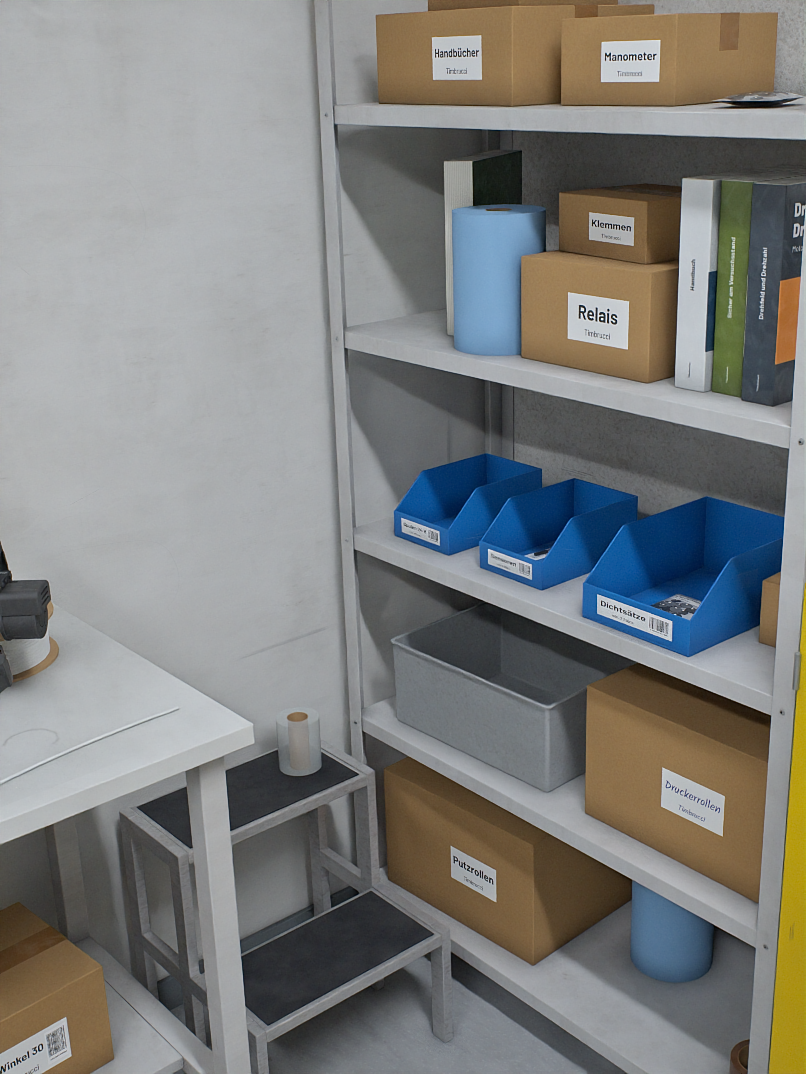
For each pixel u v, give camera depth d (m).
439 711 2.538
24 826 1.601
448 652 2.705
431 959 2.480
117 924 2.505
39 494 2.194
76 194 2.111
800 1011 1.848
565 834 2.272
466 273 2.158
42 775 1.677
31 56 2.014
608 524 2.314
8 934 2.087
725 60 1.940
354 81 2.394
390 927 2.454
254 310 2.374
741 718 2.102
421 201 2.557
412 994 2.646
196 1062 2.054
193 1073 2.052
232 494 2.439
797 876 1.794
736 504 2.226
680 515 2.234
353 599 2.580
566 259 2.056
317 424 2.525
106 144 2.123
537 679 2.754
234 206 2.298
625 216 1.997
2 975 1.994
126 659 1.992
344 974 2.333
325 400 2.523
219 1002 1.917
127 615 2.357
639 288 1.940
